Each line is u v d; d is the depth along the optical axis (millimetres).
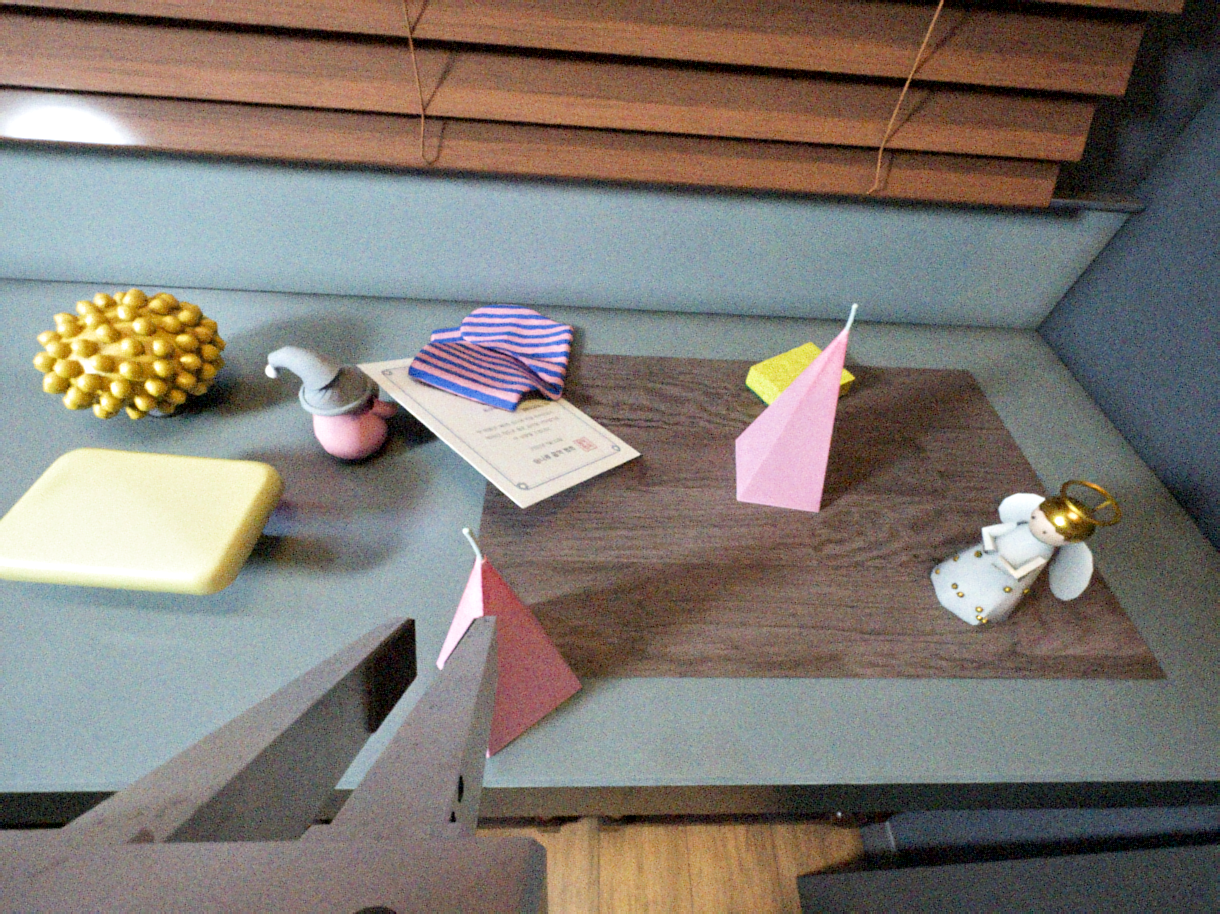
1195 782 332
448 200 485
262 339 507
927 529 422
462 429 389
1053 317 589
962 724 332
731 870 876
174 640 330
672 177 429
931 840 758
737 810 397
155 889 53
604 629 353
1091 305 546
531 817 791
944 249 531
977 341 587
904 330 590
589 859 872
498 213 495
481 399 421
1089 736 333
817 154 429
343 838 74
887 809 409
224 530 315
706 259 534
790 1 364
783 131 411
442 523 395
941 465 466
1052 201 487
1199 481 446
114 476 333
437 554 379
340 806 343
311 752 119
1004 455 479
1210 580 412
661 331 558
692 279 551
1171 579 410
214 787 92
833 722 327
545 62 388
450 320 545
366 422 398
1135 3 354
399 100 391
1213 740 337
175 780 94
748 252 529
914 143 418
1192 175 459
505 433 404
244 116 401
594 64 390
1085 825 534
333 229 503
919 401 517
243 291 550
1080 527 303
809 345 520
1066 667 359
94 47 372
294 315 532
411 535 387
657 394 497
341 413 375
